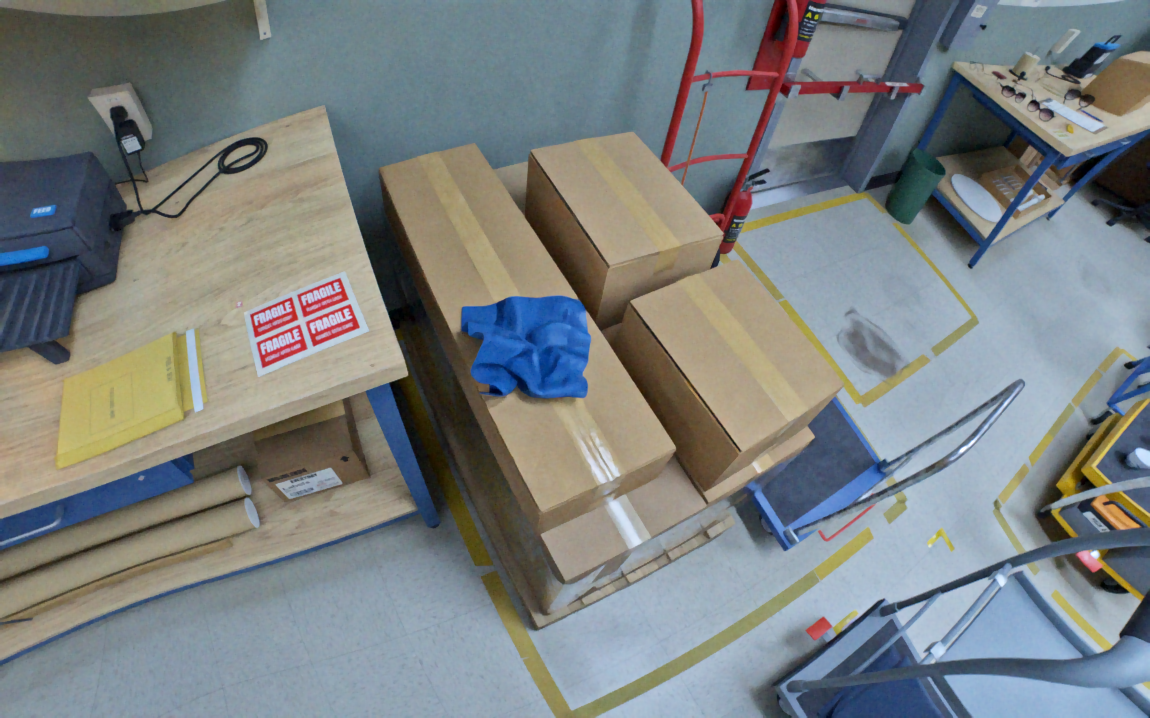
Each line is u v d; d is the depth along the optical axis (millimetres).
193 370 668
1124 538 631
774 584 1462
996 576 796
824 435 1601
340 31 960
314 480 1216
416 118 1246
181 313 722
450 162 1179
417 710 1145
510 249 1043
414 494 1206
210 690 1047
